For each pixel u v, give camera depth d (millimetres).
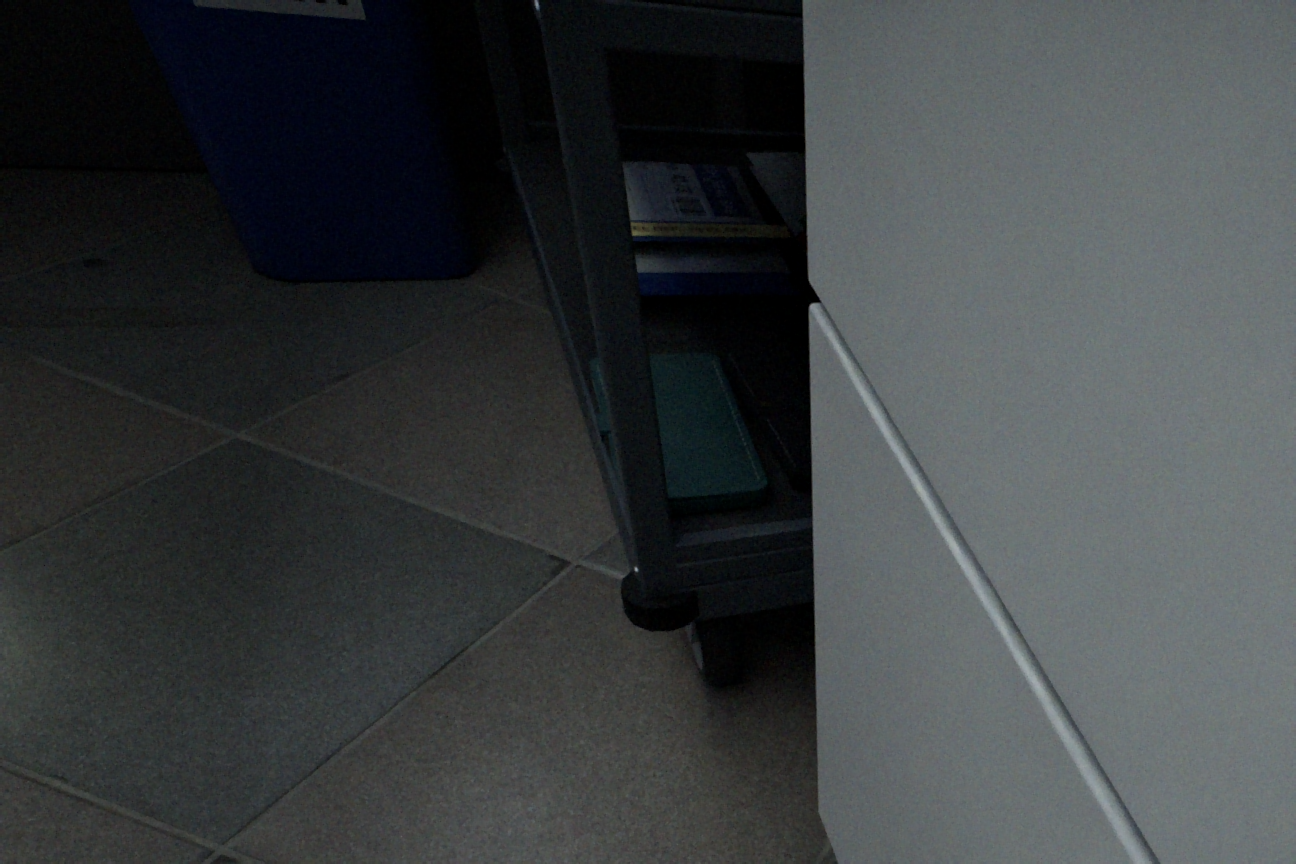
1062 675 272
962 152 257
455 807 709
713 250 969
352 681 761
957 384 293
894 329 329
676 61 1332
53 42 1061
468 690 778
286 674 752
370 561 843
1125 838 262
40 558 775
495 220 1259
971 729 348
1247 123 163
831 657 516
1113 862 270
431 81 1022
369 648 784
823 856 748
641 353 567
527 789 731
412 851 681
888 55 285
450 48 1215
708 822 745
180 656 743
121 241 1069
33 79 1072
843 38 313
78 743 681
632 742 778
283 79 960
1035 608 279
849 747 524
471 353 1065
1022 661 298
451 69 1229
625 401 582
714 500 708
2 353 916
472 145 1290
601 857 707
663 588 682
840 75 322
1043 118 219
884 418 368
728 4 475
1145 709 236
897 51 279
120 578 778
